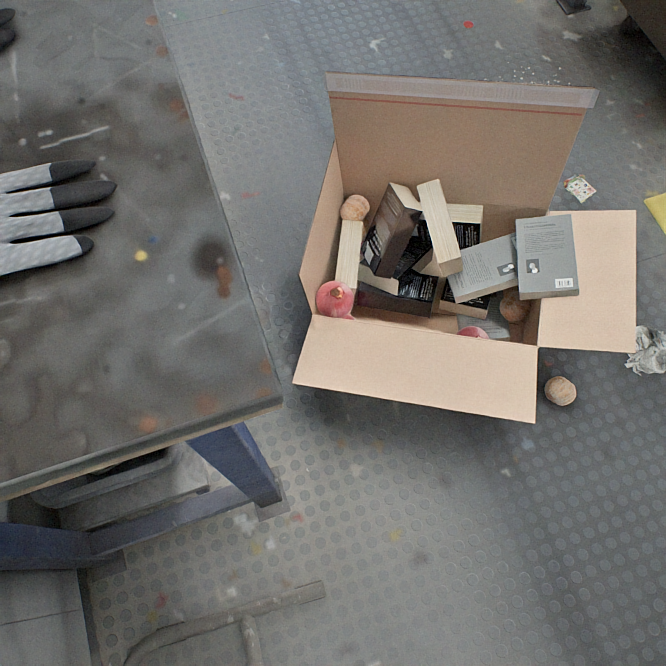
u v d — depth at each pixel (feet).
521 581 3.758
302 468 4.011
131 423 1.205
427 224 3.716
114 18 1.669
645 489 4.008
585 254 3.711
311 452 4.056
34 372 1.244
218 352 1.272
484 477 4.015
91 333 1.283
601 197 4.973
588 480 4.023
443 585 3.738
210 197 1.433
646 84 5.502
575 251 3.742
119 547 3.365
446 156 3.648
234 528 3.846
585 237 3.764
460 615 3.671
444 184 3.905
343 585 3.724
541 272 3.651
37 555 2.679
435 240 3.656
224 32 5.646
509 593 3.728
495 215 4.102
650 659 3.598
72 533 3.145
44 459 1.172
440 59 5.569
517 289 4.366
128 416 1.211
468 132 3.420
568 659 3.588
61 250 1.321
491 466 4.046
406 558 3.797
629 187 5.021
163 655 3.547
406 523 3.883
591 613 3.693
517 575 3.772
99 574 3.702
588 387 4.292
